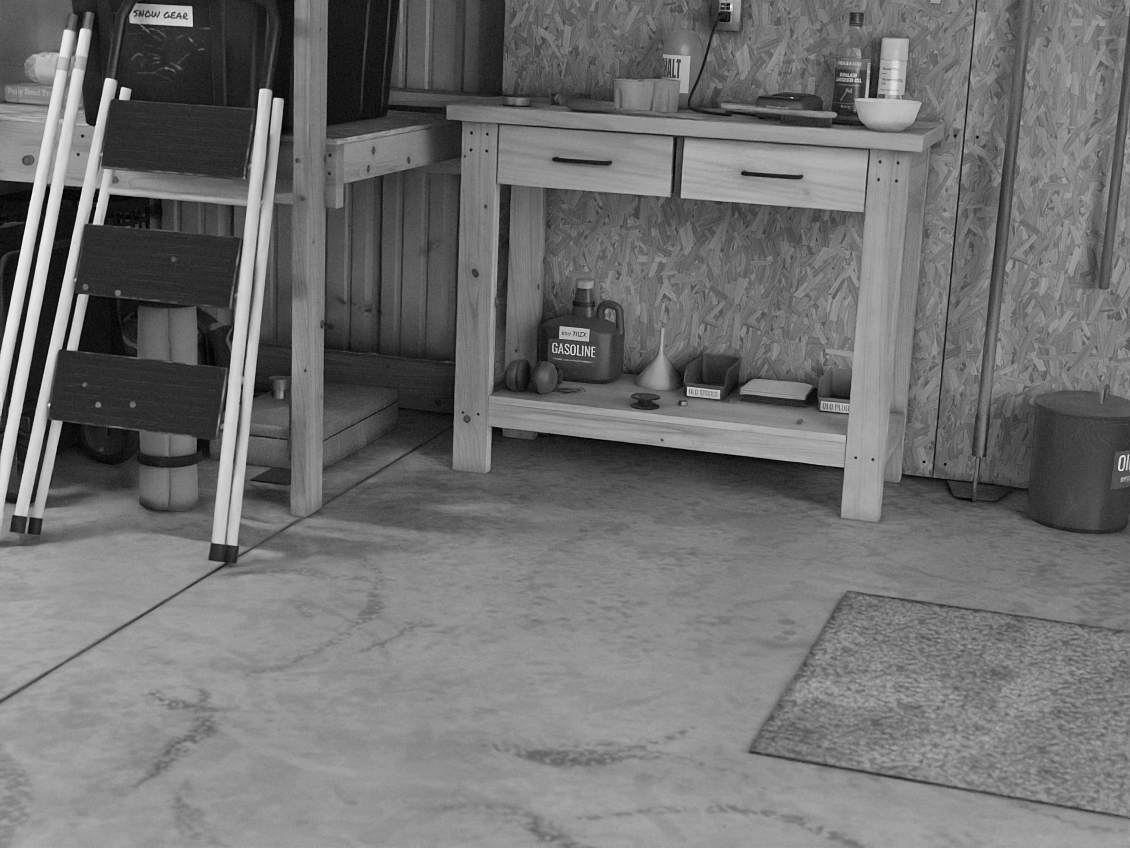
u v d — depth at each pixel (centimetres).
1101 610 377.7
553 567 389.5
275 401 478.2
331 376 526.1
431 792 281.0
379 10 452.8
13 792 275.0
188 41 396.3
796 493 454.0
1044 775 295.7
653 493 448.5
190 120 386.6
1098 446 425.1
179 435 379.1
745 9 458.5
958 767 297.2
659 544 408.5
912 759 299.5
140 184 420.8
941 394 464.5
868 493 431.3
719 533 418.5
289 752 292.9
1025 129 444.9
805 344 472.0
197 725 301.7
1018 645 353.9
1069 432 426.5
